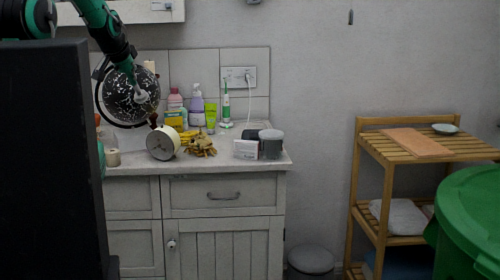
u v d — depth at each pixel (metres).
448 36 1.686
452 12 1.659
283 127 1.781
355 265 1.913
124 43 1.019
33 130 0.597
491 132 1.804
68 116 0.596
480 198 1.034
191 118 1.682
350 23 1.460
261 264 1.452
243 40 1.678
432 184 1.867
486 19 1.669
